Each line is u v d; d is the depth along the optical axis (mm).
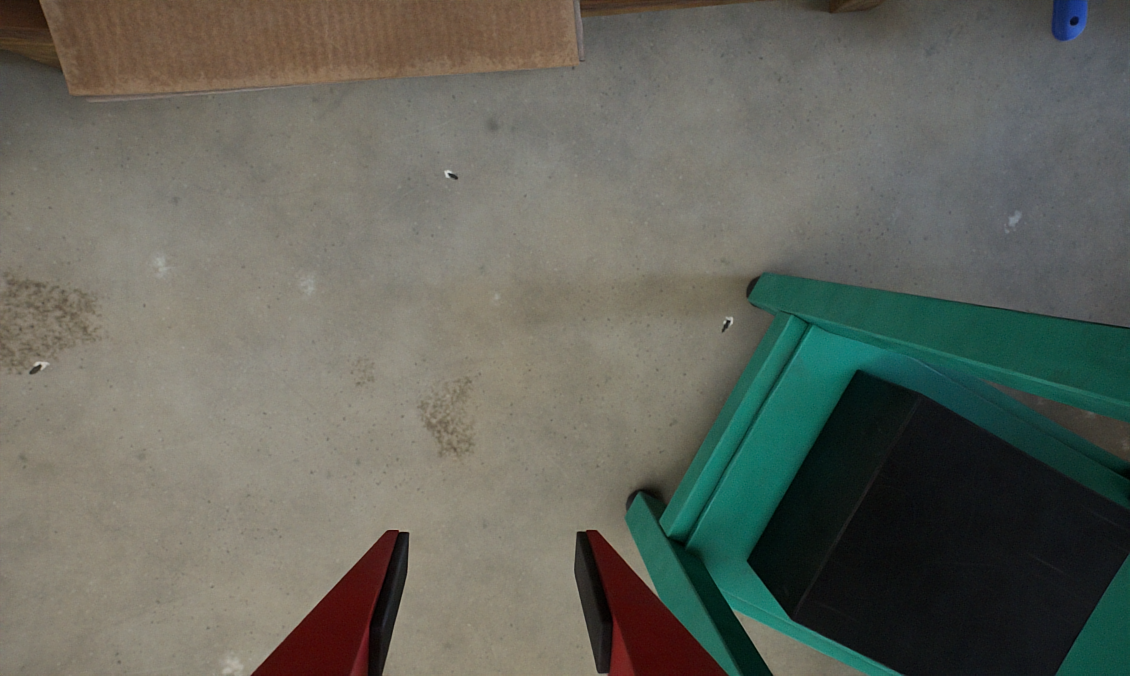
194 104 689
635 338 778
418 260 735
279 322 725
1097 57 807
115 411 715
